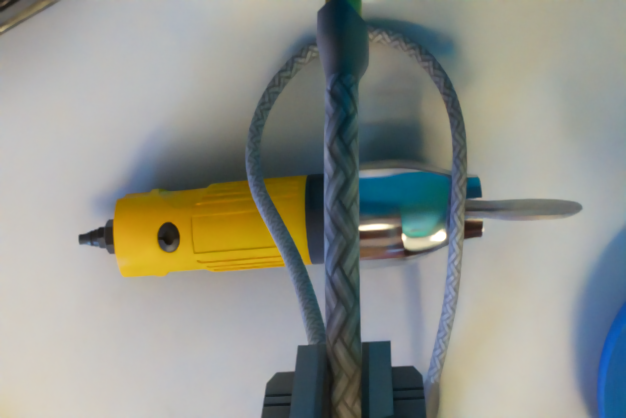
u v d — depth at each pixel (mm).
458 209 642
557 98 681
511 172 688
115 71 703
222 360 718
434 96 687
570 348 697
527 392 703
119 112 706
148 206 673
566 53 677
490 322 700
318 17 282
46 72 707
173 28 697
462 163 641
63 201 716
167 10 696
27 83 709
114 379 726
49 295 723
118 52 702
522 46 679
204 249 667
